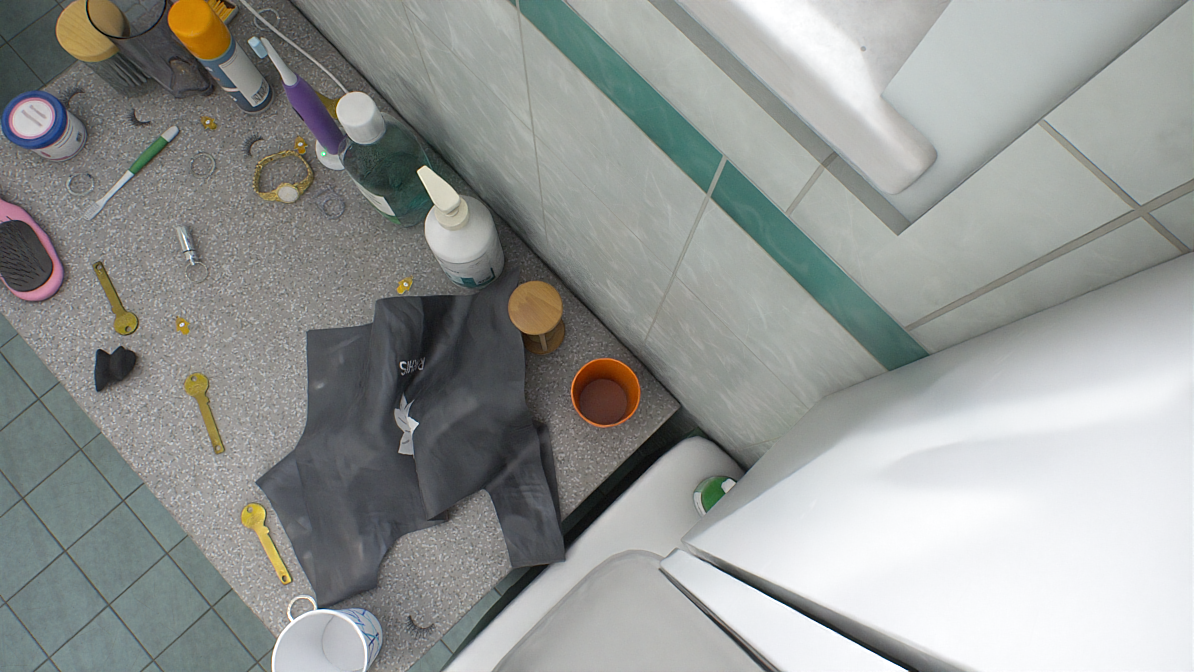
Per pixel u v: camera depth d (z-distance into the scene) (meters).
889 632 0.159
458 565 0.856
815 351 0.456
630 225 0.559
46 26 1.895
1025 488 0.163
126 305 0.903
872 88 0.264
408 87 0.810
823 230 0.344
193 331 0.899
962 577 0.153
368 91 0.962
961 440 0.220
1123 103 0.186
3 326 1.751
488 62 0.541
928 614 0.152
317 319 0.905
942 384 0.287
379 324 0.843
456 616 0.845
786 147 0.318
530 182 0.697
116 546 1.665
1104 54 0.190
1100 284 0.235
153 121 0.948
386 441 0.822
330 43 0.976
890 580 0.179
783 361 0.514
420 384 0.883
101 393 0.883
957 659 0.131
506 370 0.810
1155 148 0.188
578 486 0.875
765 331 0.499
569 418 0.890
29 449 1.700
